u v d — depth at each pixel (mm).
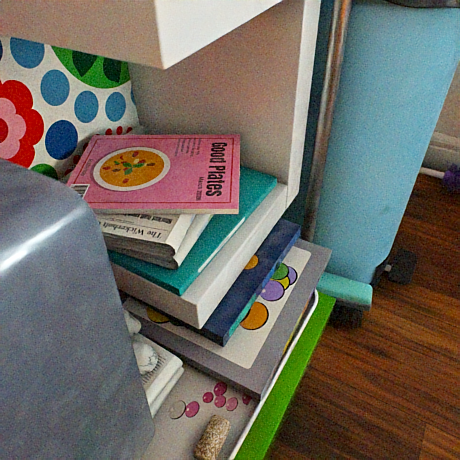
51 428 228
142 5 240
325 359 778
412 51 520
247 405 456
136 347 443
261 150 579
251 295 512
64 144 554
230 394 466
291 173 588
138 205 460
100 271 226
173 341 491
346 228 735
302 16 437
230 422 443
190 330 502
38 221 187
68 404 236
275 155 572
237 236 516
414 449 658
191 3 263
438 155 1190
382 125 591
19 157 500
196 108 592
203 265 471
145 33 251
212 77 545
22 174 213
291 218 782
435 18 496
